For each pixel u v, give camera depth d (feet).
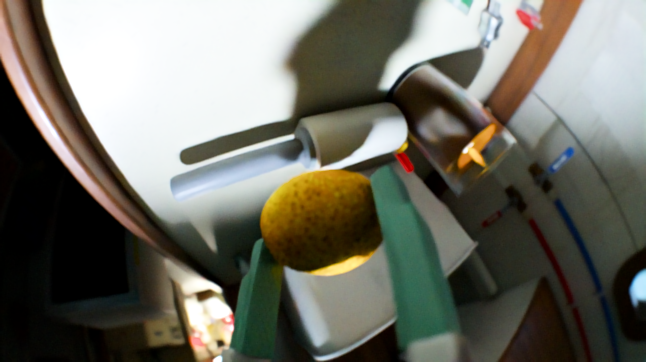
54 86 0.172
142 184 0.502
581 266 0.640
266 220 0.323
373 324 0.613
